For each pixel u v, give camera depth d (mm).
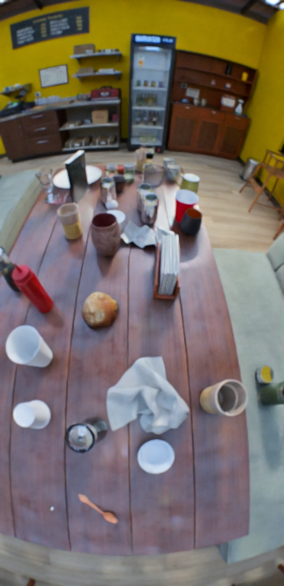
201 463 389
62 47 1418
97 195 884
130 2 840
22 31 955
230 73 1770
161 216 816
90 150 2822
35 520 275
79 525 287
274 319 976
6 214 1317
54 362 502
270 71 1423
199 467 384
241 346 901
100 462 384
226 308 611
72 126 2389
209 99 2316
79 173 767
